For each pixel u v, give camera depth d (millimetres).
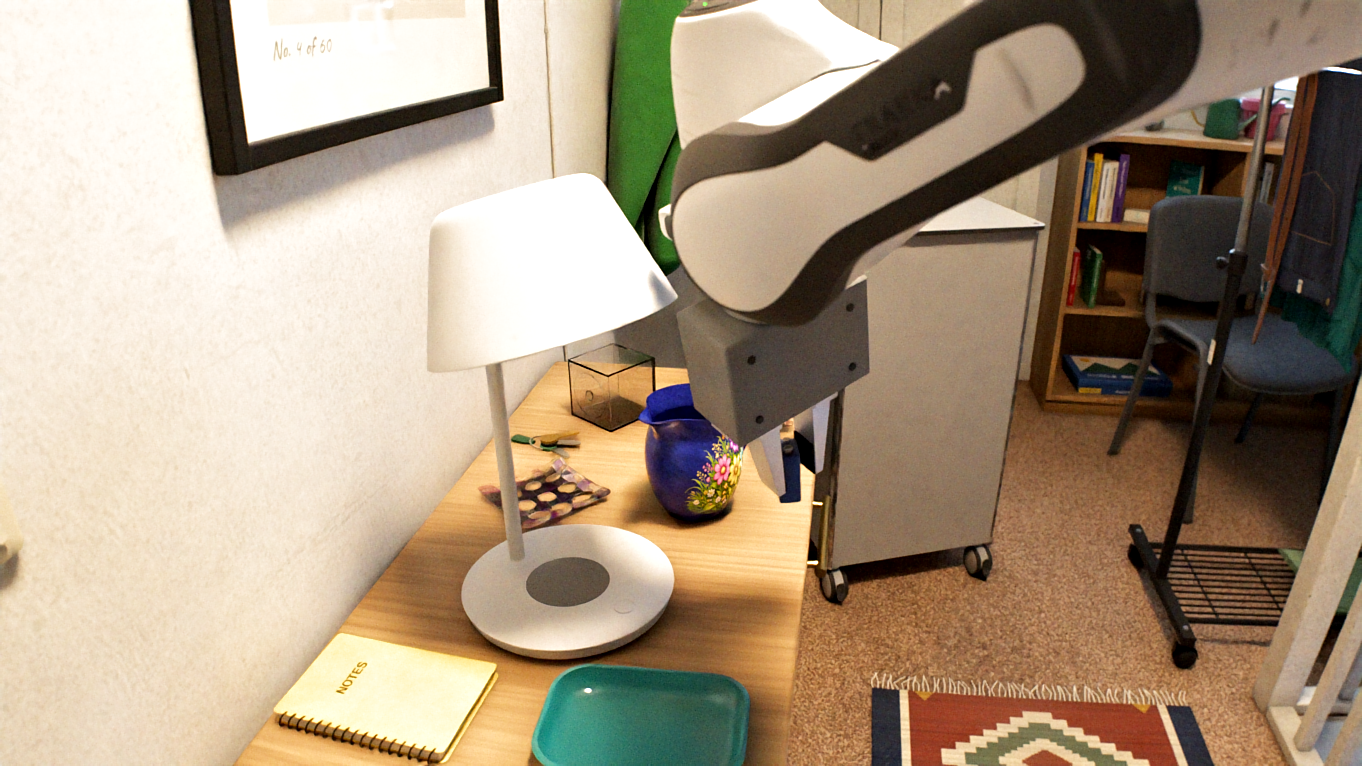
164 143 507
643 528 876
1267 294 1613
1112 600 1998
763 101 460
